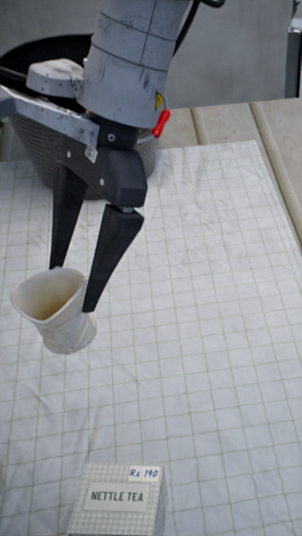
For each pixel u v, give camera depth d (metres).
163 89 0.590
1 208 1.327
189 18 0.574
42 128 1.193
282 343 1.069
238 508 0.866
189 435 0.944
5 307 1.130
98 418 0.967
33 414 0.973
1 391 1.004
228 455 0.921
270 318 1.109
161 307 1.128
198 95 2.645
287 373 1.024
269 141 1.511
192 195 1.361
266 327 1.094
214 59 2.552
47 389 1.005
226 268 1.200
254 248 1.240
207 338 1.077
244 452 0.924
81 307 0.660
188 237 1.264
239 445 0.932
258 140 1.514
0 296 1.149
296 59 1.894
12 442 0.940
